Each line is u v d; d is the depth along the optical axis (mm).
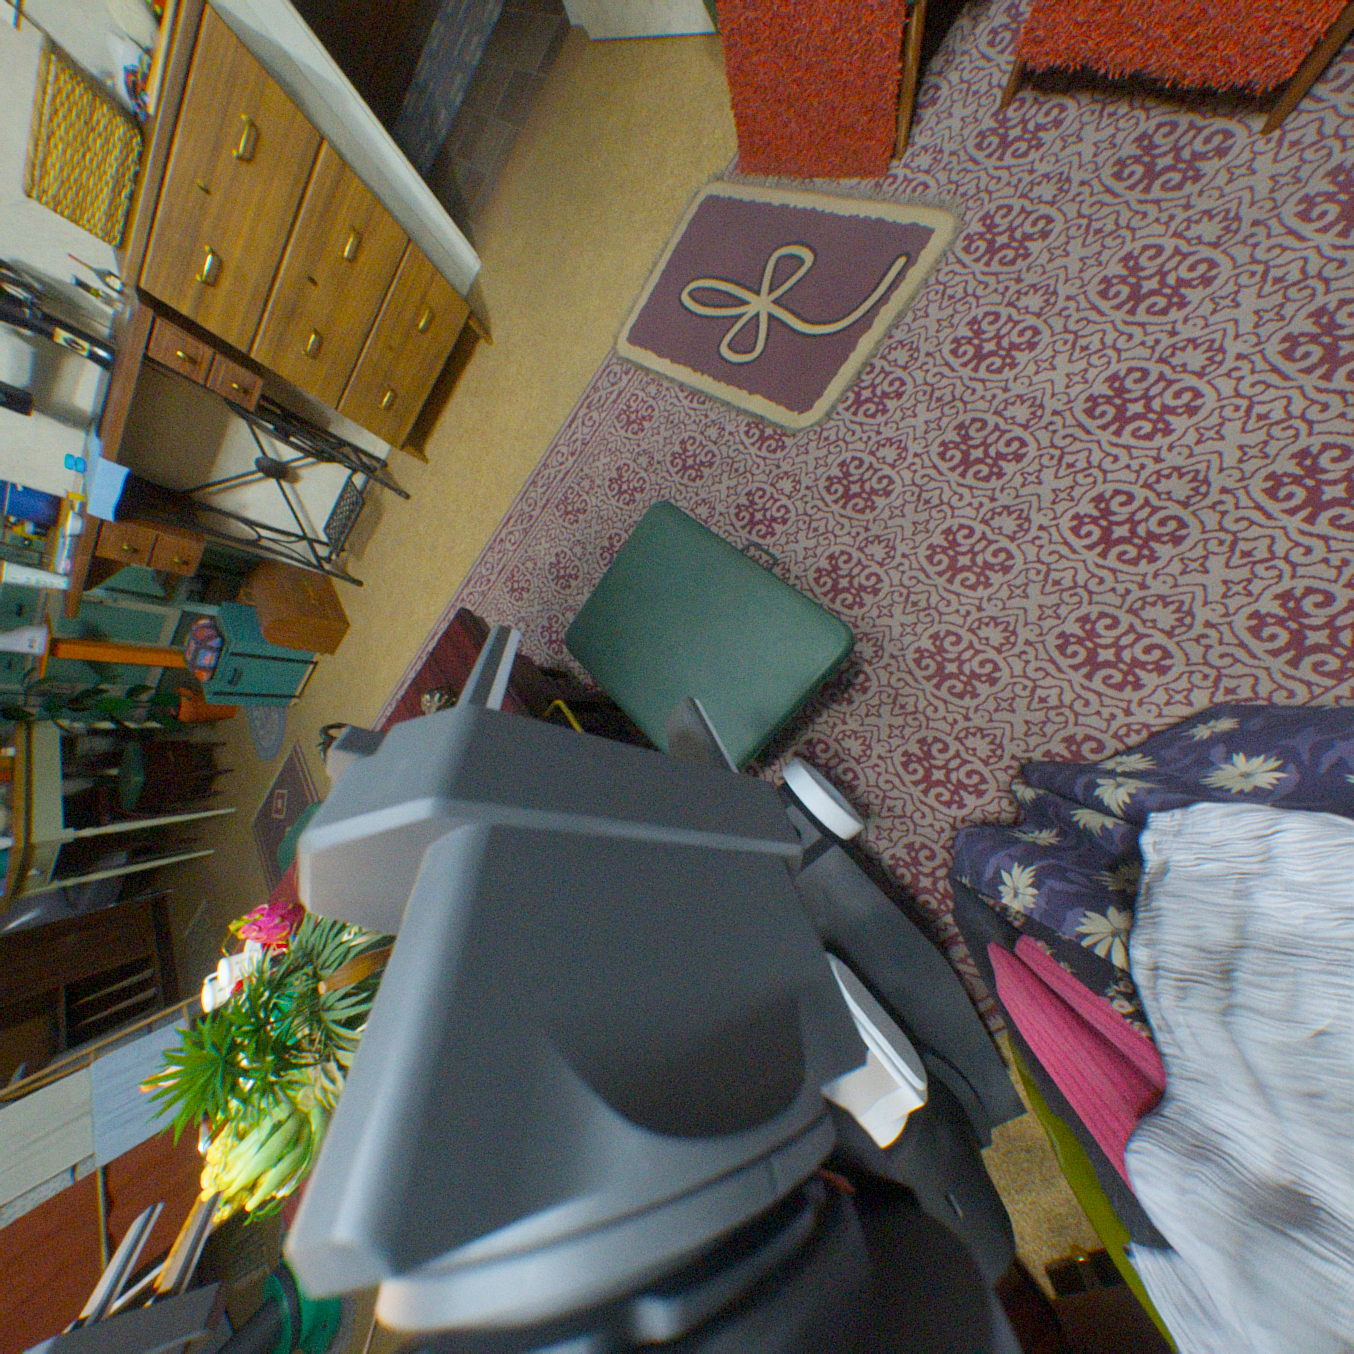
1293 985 223
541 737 69
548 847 57
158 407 1340
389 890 61
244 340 1121
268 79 879
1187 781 483
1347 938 224
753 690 522
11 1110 1473
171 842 2636
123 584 2697
